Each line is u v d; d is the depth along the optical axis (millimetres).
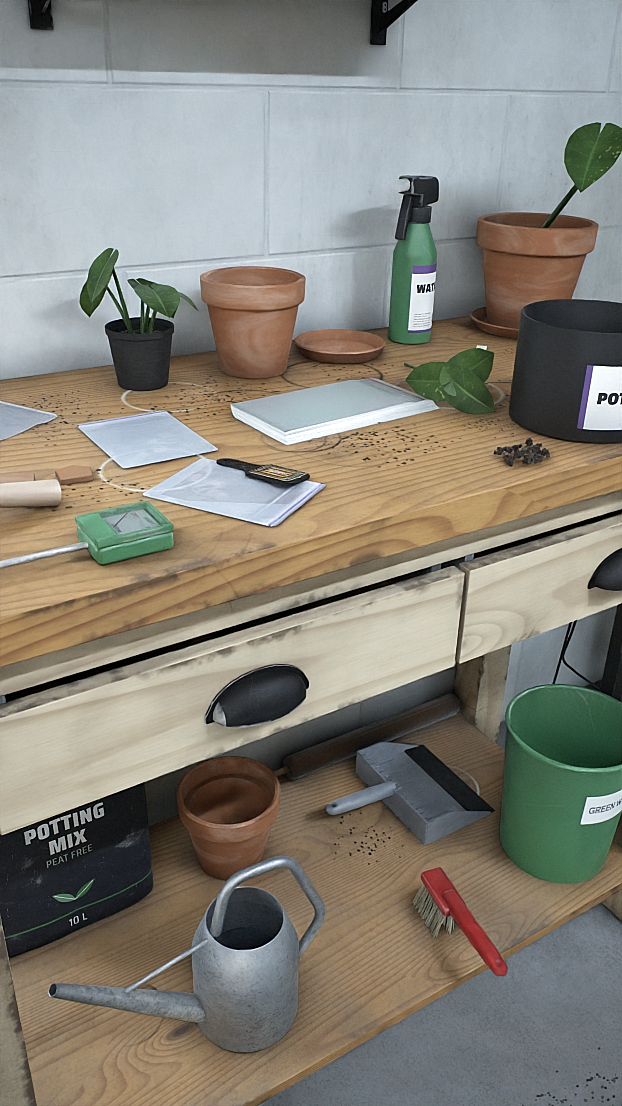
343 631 820
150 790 1498
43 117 1006
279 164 1176
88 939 1284
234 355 1101
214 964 1092
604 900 1527
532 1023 1336
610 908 1519
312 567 752
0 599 640
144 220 1112
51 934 1264
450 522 820
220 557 703
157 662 732
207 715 770
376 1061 1279
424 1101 1231
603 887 1388
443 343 1288
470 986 1389
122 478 835
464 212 1364
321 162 1207
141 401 1031
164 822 1487
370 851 1442
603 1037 1319
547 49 1326
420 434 956
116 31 1010
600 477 910
